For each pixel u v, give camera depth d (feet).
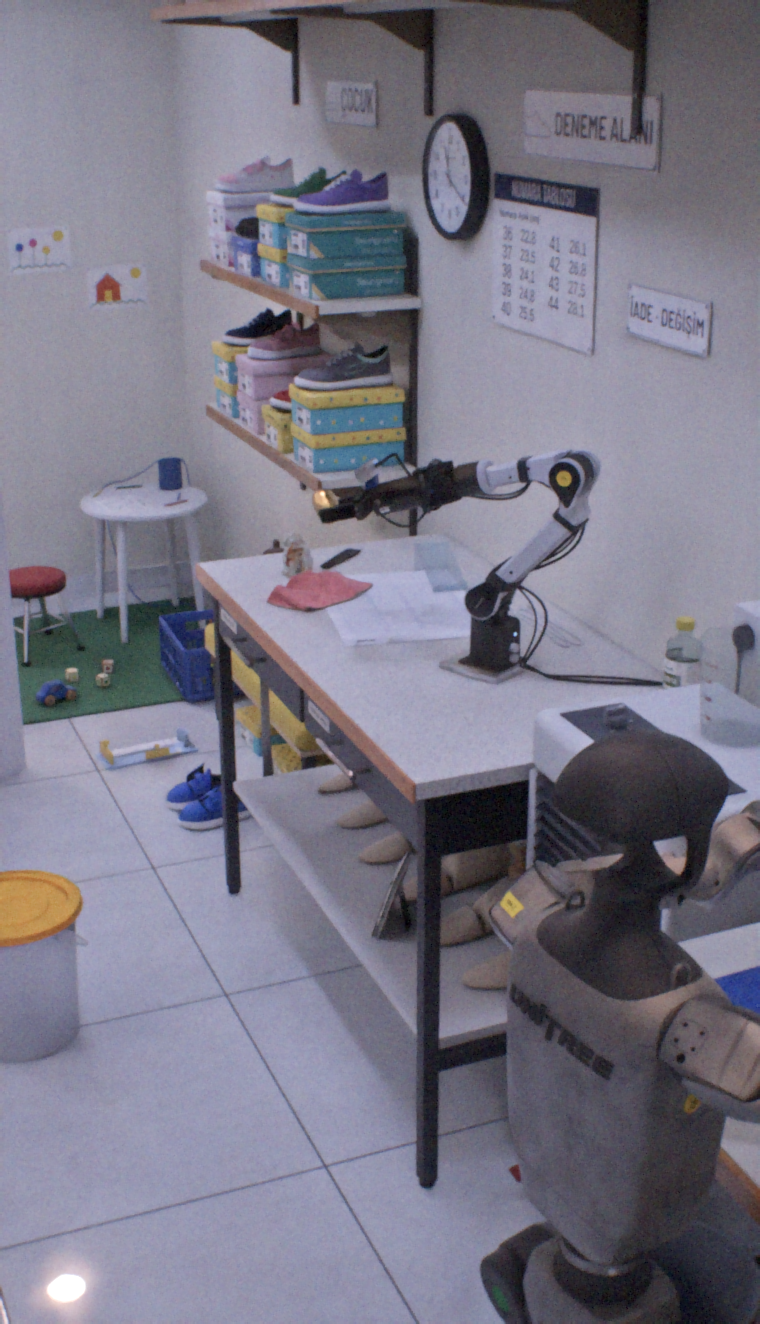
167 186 17.544
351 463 12.181
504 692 9.071
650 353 8.979
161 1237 8.638
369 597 10.610
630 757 4.172
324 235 11.476
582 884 5.395
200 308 17.406
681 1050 4.149
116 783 14.031
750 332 8.057
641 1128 4.283
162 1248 8.556
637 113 8.644
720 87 7.958
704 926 7.108
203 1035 10.450
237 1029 10.516
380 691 9.087
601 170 9.167
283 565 11.051
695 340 8.503
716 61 7.953
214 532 18.159
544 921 4.604
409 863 10.689
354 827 11.144
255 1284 8.304
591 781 4.169
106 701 15.729
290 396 12.312
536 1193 4.800
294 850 10.862
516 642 9.316
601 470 9.701
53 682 15.662
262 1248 8.563
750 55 7.684
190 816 13.145
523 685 9.169
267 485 16.036
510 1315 5.282
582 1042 4.350
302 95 13.537
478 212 10.607
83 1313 8.089
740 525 8.403
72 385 17.902
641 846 4.527
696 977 4.324
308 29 13.181
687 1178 4.467
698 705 8.043
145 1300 8.184
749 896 7.154
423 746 8.378
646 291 8.884
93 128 17.012
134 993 10.914
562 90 9.403
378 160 12.203
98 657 16.857
